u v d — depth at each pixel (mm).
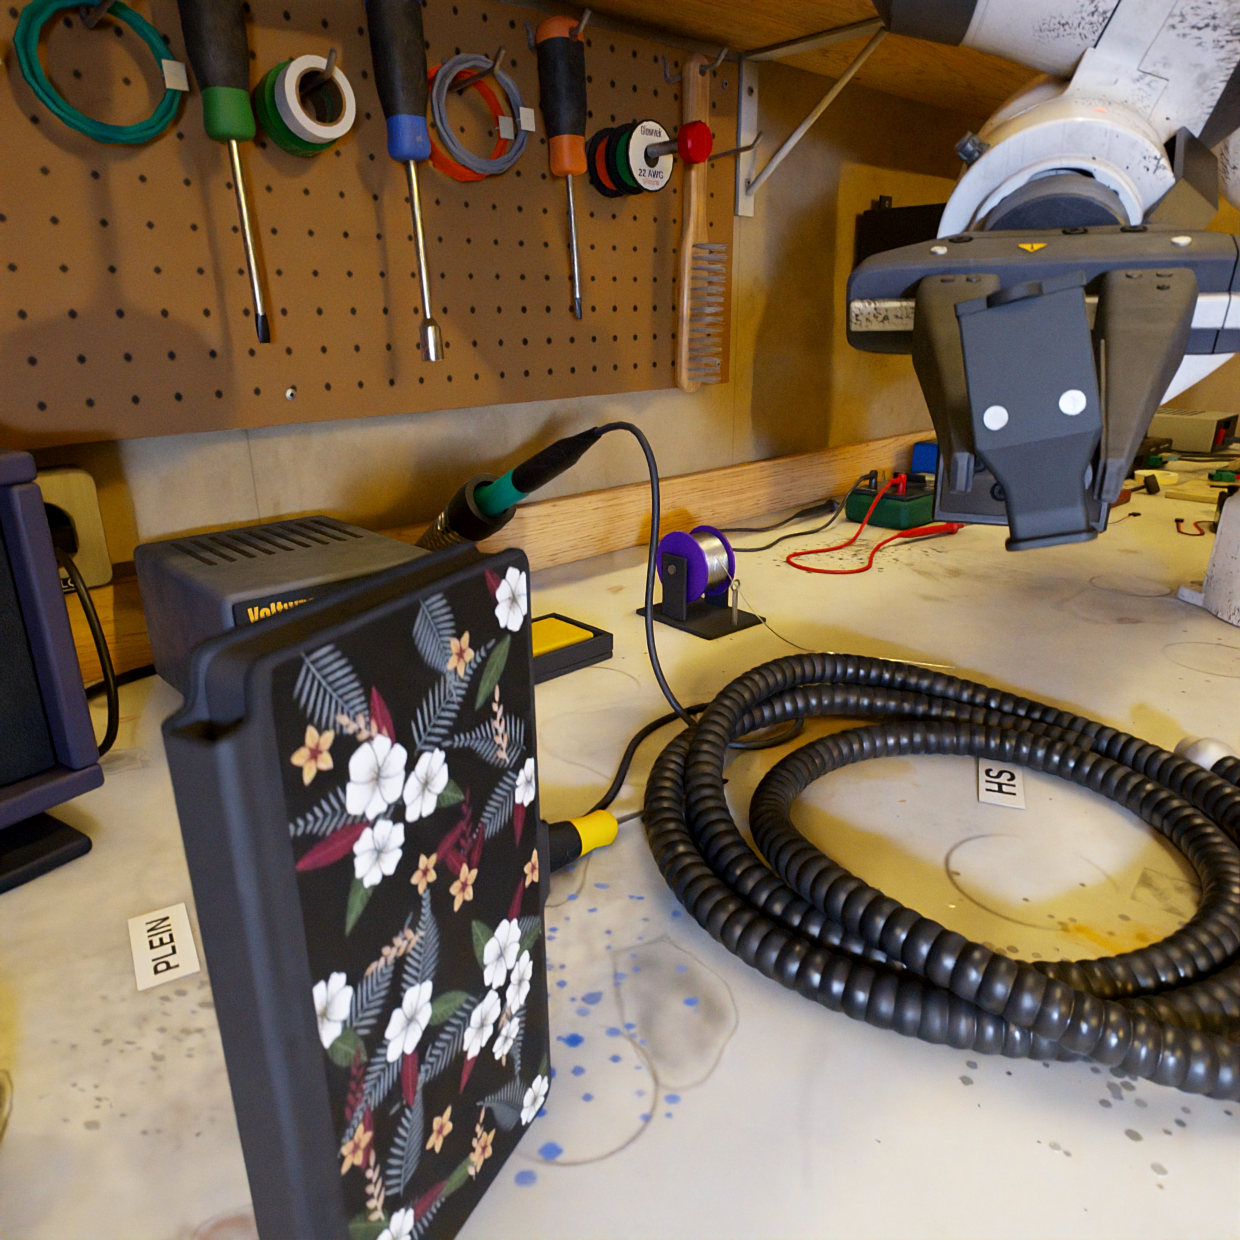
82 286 513
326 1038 170
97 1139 255
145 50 507
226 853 147
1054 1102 263
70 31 482
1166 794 395
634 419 879
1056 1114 260
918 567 804
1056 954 323
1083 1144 250
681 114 785
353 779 167
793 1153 248
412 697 180
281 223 579
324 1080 171
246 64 495
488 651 203
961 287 290
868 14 738
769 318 982
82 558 538
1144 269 279
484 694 204
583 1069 277
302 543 533
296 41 560
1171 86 361
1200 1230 227
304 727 154
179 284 546
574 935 336
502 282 701
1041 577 771
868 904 295
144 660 592
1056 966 292
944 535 915
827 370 1076
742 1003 302
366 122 601
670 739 488
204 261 553
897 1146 250
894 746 456
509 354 721
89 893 363
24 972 320
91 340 522
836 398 1102
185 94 525
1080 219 316
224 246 559
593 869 375
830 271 1036
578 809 421
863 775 448
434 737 189
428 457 732
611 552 864
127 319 532
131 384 541
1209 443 1370
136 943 333
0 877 361
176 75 497
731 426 980
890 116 1045
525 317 723
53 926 344
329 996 169
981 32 382
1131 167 334
